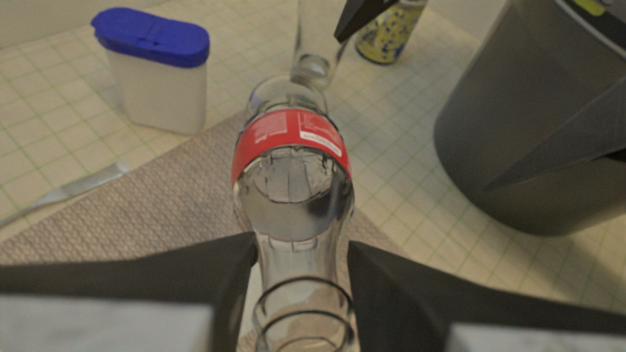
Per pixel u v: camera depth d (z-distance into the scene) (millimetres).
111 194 339
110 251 310
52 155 351
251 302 313
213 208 354
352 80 519
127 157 368
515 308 50
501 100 352
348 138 454
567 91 294
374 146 456
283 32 545
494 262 399
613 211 360
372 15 166
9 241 297
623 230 473
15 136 353
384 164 443
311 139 130
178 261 58
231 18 535
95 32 298
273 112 150
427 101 532
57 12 423
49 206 324
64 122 374
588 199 347
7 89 381
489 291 59
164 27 314
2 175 330
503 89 348
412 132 487
